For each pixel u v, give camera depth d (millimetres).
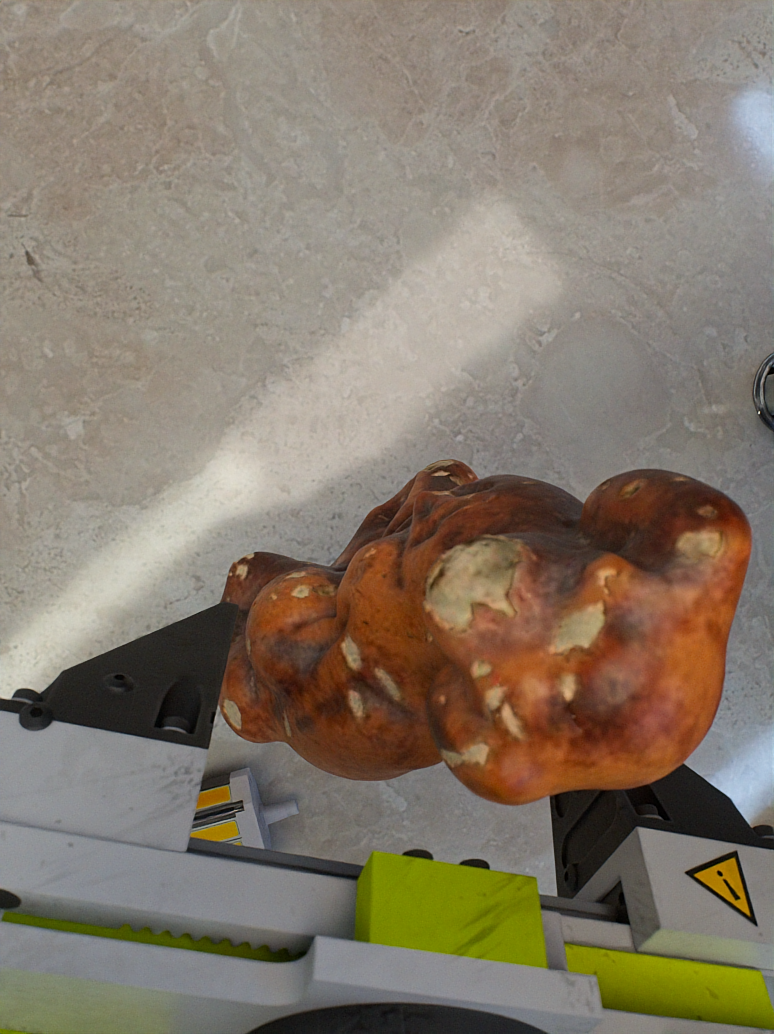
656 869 155
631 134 433
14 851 125
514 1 422
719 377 446
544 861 451
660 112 434
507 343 432
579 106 429
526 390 434
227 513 421
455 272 427
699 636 125
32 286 405
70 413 410
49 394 409
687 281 441
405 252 424
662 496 136
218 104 409
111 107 404
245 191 413
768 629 457
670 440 445
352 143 417
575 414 438
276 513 424
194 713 165
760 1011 148
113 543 416
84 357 409
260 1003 119
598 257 435
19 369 406
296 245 417
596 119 430
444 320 428
